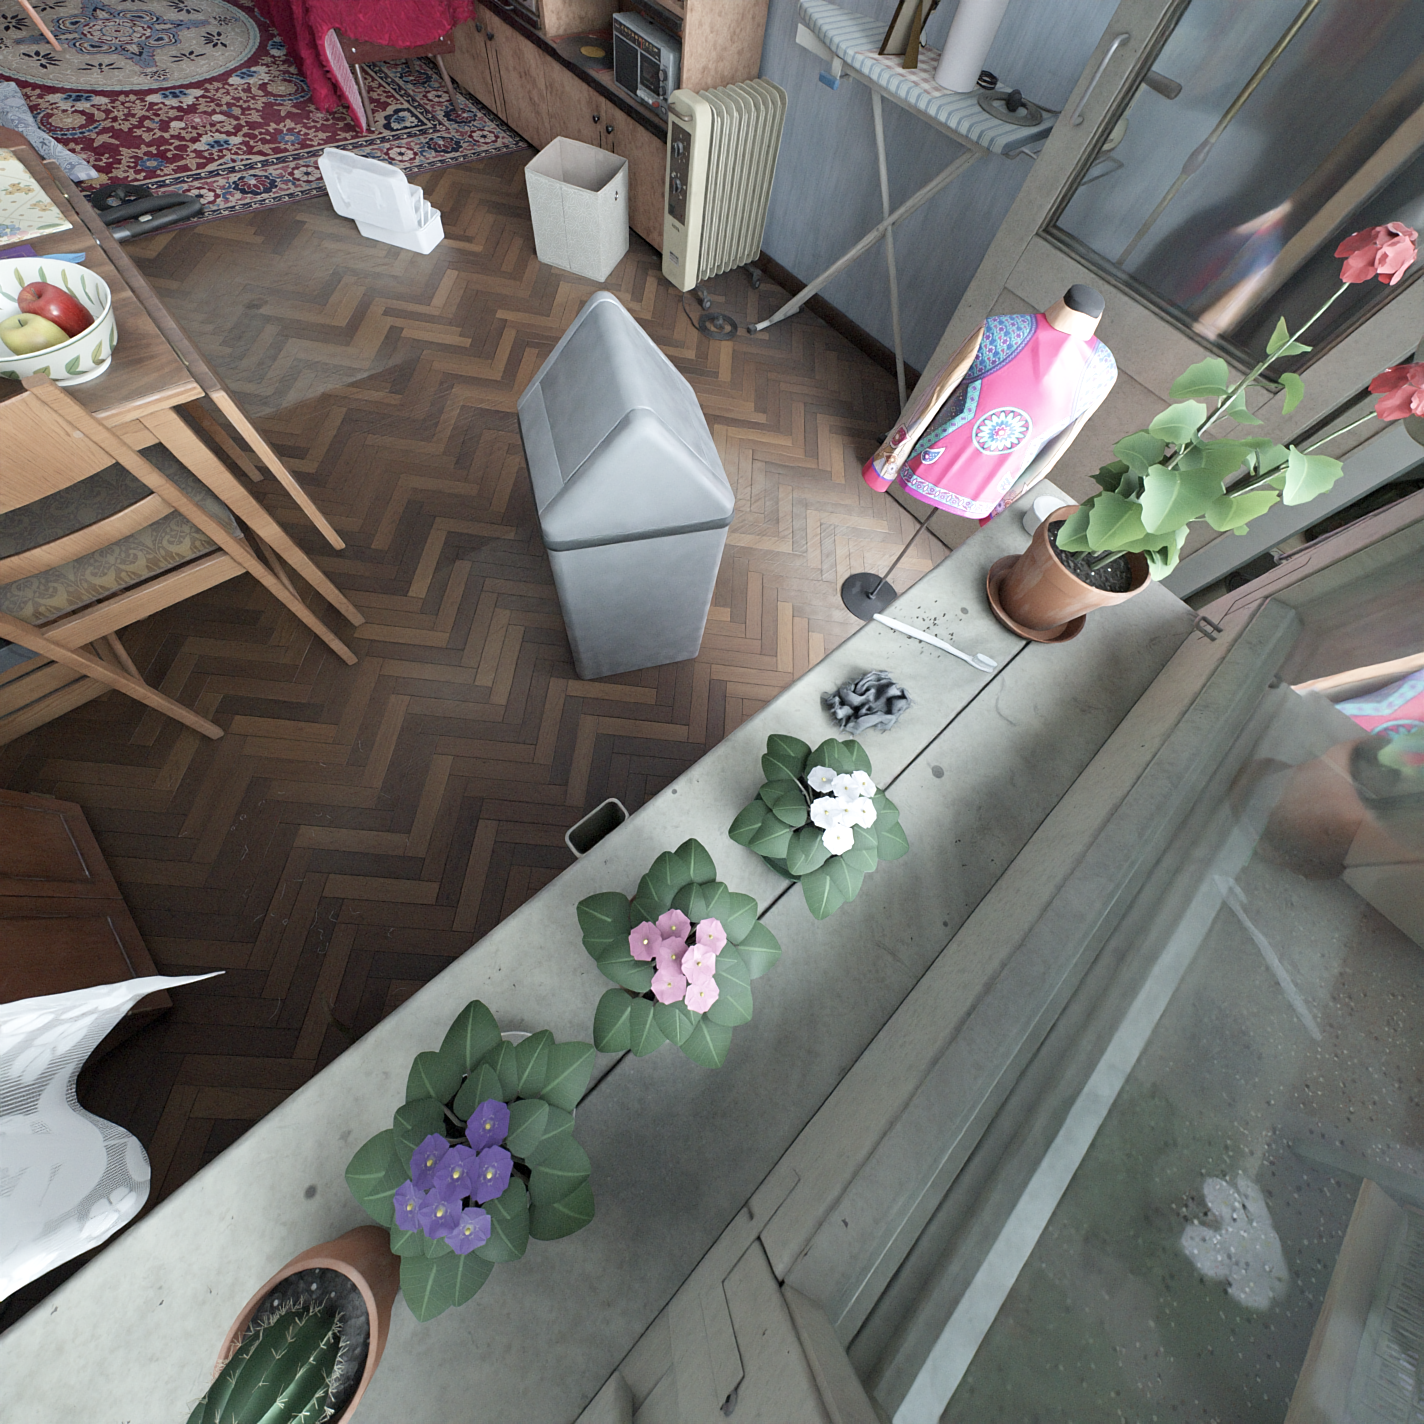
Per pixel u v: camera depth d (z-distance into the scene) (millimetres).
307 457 1700
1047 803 551
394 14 2235
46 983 869
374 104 2621
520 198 2455
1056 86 1442
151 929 1139
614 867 472
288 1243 351
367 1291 299
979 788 549
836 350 2283
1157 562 508
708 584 1208
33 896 949
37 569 838
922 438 1174
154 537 1007
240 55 2652
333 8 2056
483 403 1894
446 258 2206
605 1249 369
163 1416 315
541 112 2396
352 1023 1116
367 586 1539
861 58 1435
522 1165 335
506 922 445
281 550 1171
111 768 1258
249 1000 1110
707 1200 386
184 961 1124
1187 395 431
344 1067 392
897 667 597
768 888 482
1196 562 1422
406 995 1148
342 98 2278
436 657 1476
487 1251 295
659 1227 377
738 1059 425
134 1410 314
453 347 1993
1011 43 1460
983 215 1723
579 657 1358
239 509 1049
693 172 1831
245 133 2381
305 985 1133
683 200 1924
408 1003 413
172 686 1353
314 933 1173
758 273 2438
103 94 2367
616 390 810
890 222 1700
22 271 775
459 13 2318
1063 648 638
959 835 525
